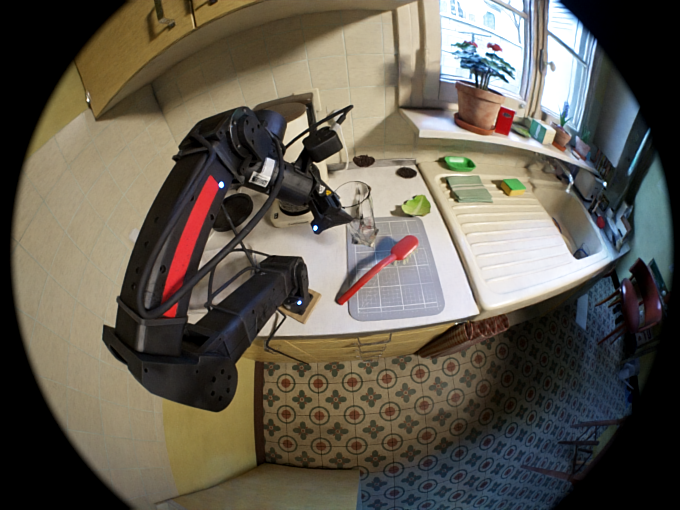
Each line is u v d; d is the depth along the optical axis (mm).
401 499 568
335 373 1119
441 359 1088
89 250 237
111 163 285
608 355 545
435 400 952
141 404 281
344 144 666
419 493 577
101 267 280
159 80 338
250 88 483
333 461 798
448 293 455
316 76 482
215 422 577
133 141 355
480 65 278
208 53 338
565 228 711
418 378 1046
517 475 390
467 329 598
